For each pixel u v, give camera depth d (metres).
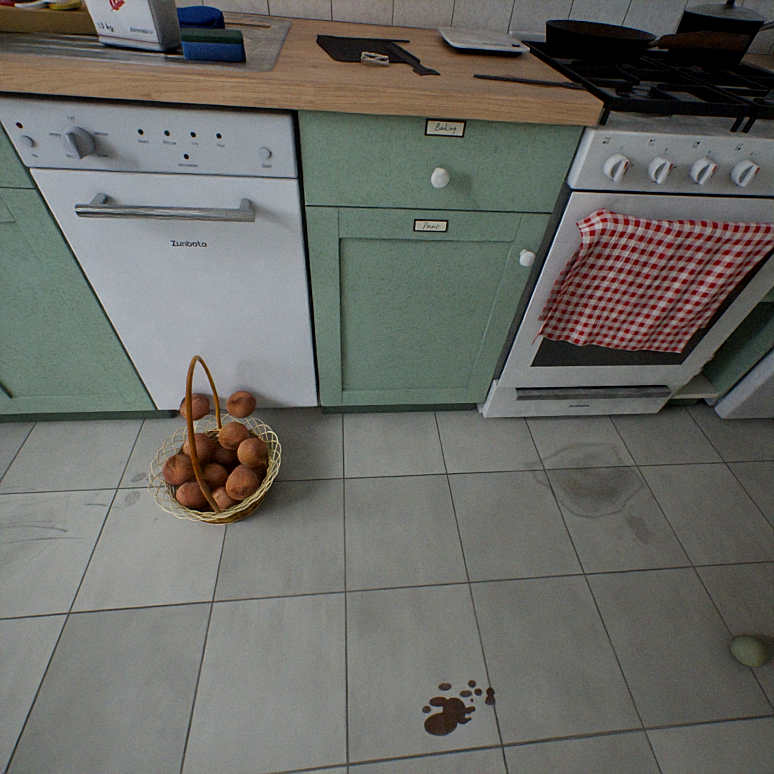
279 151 0.709
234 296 0.918
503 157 0.758
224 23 0.885
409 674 0.888
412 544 1.075
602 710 0.871
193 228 0.798
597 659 0.932
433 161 0.752
